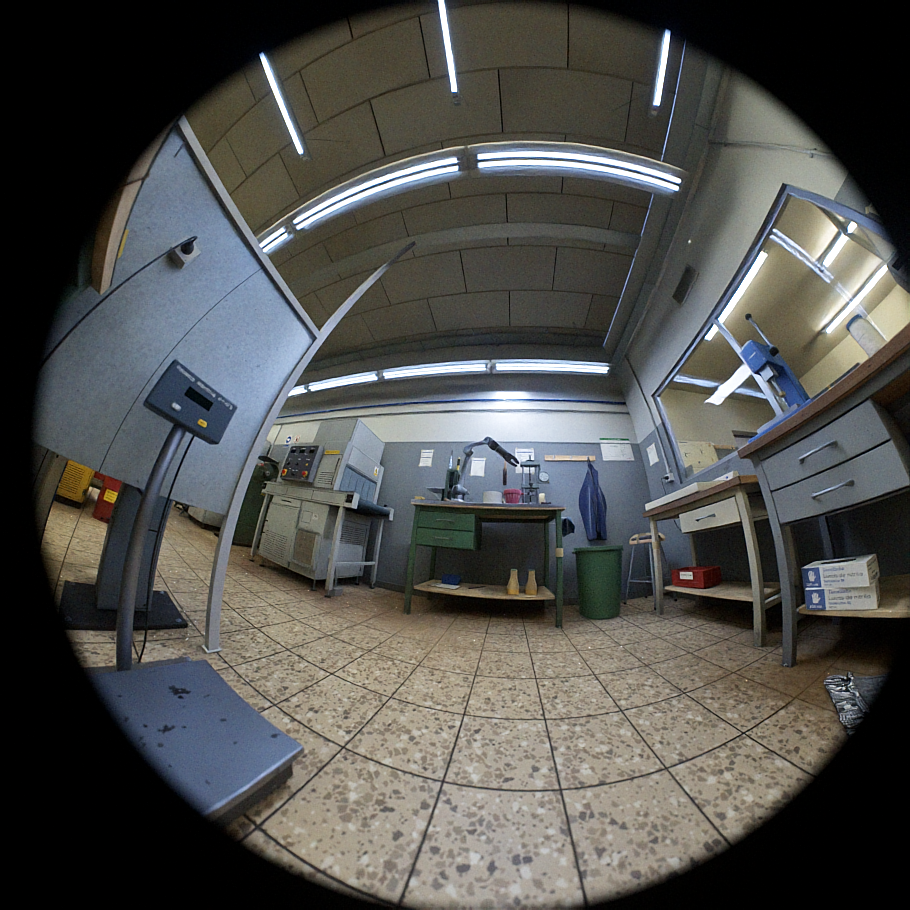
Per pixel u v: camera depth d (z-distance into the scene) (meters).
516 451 2.385
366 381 2.709
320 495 1.536
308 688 0.335
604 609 1.214
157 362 0.193
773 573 0.558
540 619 1.326
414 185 0.806
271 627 0.556
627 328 2.072
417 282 2.319
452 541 1.456
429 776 0.178
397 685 0.490
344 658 0.562
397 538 2.076
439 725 0.340
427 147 0.898
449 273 2.225
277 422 3.124
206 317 0.306
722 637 0.522
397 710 0.370
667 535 1.647
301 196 1.024
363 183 0.731
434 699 0.451
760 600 0.412
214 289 0.298
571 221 1.531
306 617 0.786
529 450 2.376
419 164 0.684
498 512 1.528
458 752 0.254
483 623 1.242
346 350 3.324
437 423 2.652
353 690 0.403
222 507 0.430
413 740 0.272
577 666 0.654
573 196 1.282
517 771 0.202
